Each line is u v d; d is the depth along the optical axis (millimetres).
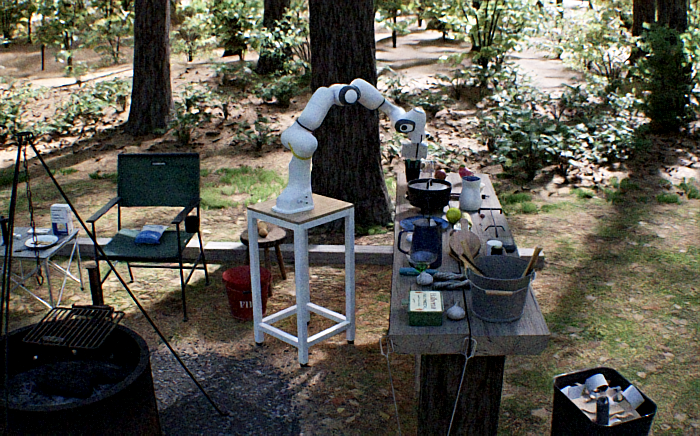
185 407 3417
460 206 3781
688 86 9437
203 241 5385
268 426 3289
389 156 8189
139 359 3157
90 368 3138
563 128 8247
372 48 5697
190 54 17966
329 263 5226
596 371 2755
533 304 2671
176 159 4612
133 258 4226
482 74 12559
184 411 3391
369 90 3783
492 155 7757
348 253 3899
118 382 3163
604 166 7787
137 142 9075
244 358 3904
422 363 2757
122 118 10422
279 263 4882
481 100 11037
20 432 2573
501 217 3653
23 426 2561
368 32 5614
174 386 3610
